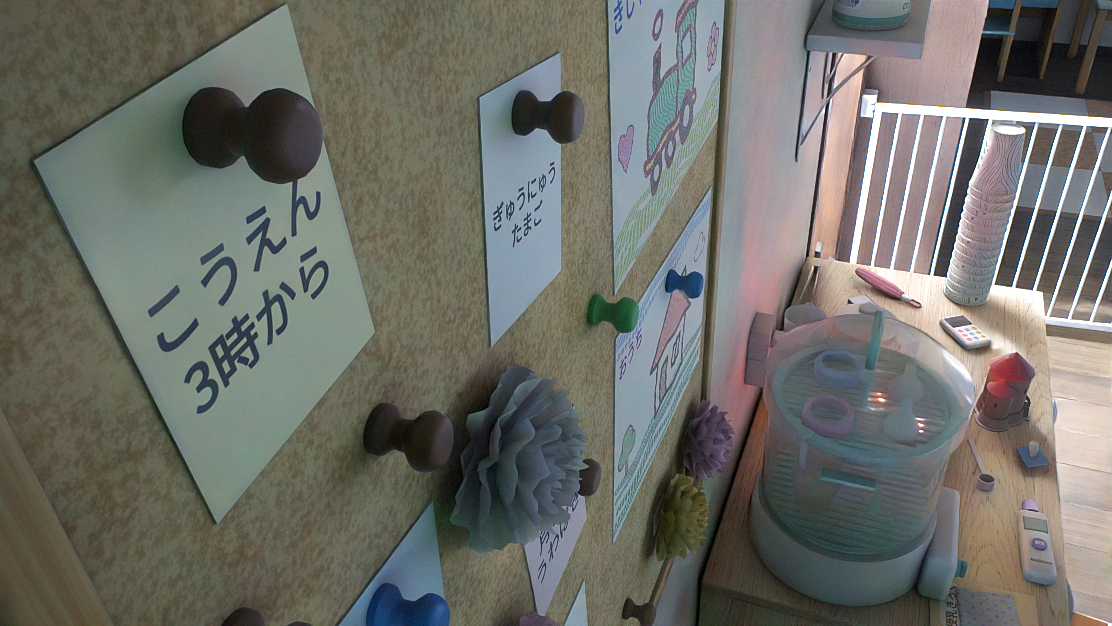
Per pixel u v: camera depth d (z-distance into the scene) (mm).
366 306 260
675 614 1037
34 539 160
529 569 449
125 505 187
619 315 459
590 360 487
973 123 4383
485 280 338
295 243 223
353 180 244
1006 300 1649
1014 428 1364
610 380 533
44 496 161
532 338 396
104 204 167
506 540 359
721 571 1166
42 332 160
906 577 1091
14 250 152
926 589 1097
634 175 499
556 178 386
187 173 185
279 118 175
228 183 197
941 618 1085
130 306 177
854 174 2938
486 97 309
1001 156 1481
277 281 219
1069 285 3169
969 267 1599
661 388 671
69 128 158
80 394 171
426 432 267
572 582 535
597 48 408
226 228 199
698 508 730
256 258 210
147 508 193
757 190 1043
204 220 192
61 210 159
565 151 393
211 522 214
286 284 223
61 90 155
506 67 322
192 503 206
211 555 216
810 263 1787
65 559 167
